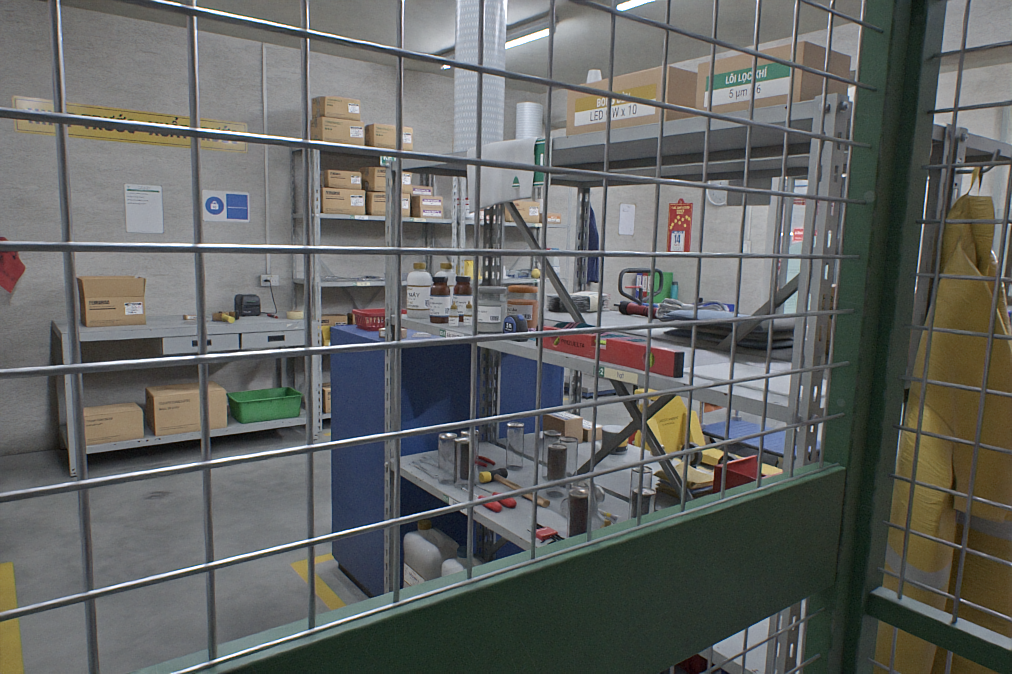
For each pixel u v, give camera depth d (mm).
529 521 1904
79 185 4242
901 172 655
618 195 6914
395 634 393
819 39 4135
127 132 4352
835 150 1087
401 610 396
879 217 648
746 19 3970
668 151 1758
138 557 2950
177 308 4659
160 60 4411
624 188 6950
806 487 637
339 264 5291
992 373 1267
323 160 5113
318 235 4677
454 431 2604
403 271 5618
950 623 658
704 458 4339
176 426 4169
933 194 1355
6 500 282
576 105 1611
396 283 378
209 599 340
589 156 1913
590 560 479
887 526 720
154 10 4125
